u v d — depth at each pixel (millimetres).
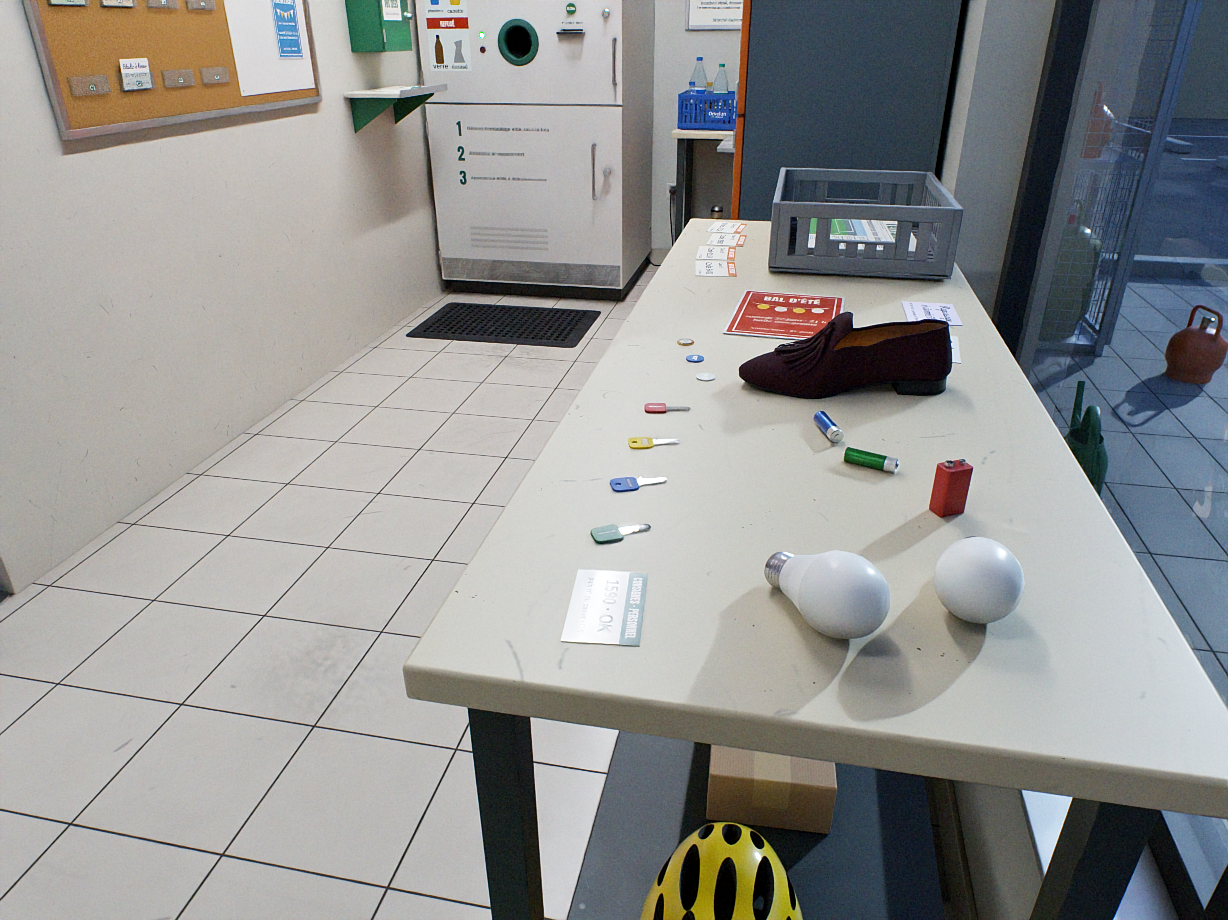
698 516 718
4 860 1390
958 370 1024
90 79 2110
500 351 3604
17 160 1947
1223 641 1885
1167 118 3110
